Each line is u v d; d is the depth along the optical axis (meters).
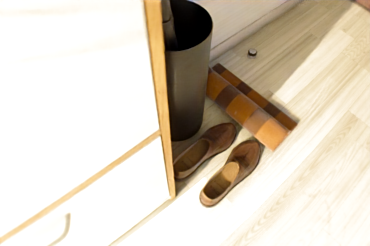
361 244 0.779
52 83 0.268
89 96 0.317
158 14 0.311
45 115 0.287
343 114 1.095
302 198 0.887
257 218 0.850
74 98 0.302
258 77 1.214
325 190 0.902
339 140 1.022
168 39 0.654
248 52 1.271
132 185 0.574
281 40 1.360
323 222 0.833
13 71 0.229
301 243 0.795
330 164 0.962
